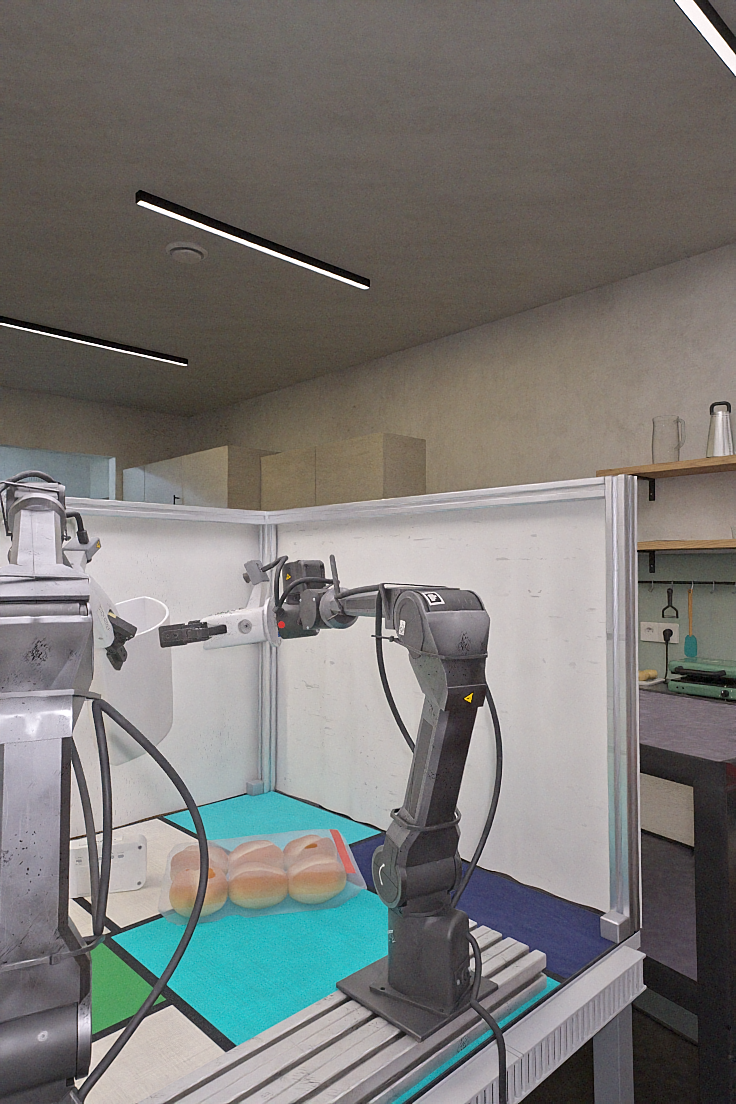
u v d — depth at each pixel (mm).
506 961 850
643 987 945
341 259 3078
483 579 1215
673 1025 2204
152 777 1464
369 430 4537
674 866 1726
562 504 1108
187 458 5020
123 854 1124
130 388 5254
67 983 510
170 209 2609
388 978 789
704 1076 1213
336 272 3148
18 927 500
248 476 4741
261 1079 657
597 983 882
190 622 1142
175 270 3199
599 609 1066
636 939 998
